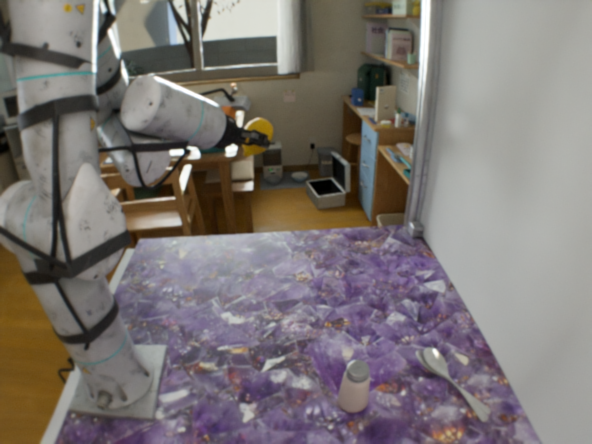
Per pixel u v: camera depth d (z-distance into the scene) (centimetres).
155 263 100.8
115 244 44.8
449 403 60.1
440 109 91.2
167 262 101.3
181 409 60.7
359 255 103.1
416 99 241.1
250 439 55.9
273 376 68.2
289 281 93.9
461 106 79.6
